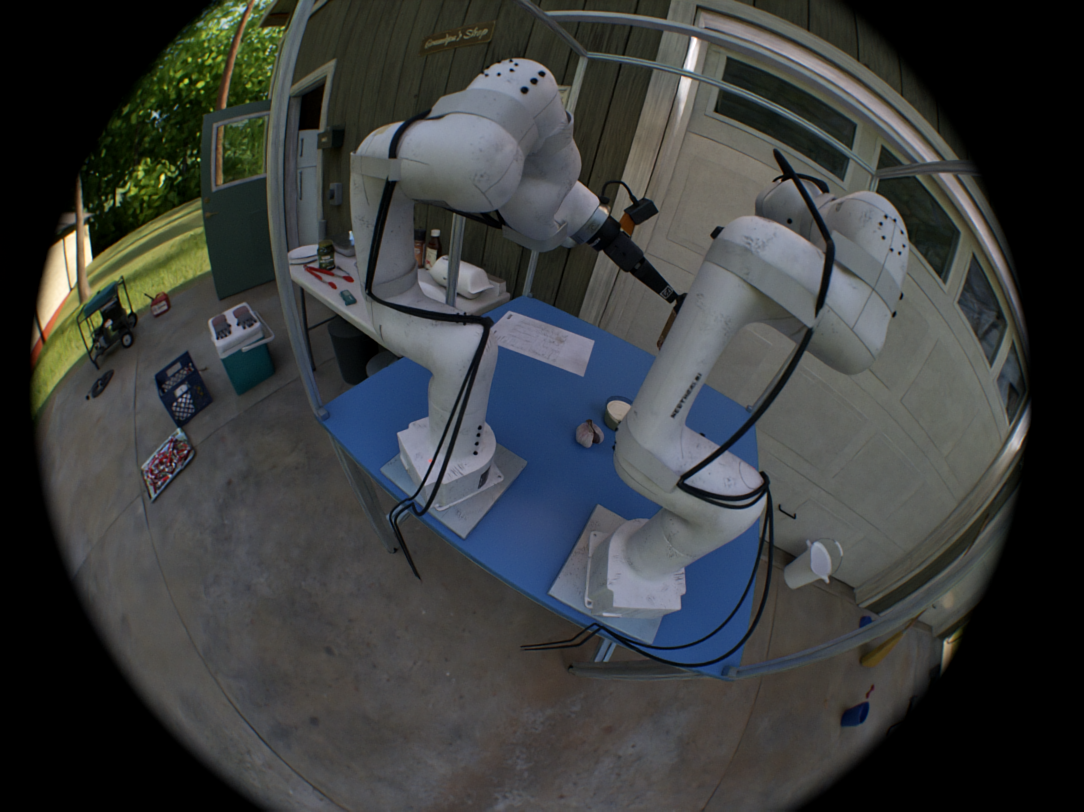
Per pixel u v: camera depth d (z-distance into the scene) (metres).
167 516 0.659
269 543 0.875
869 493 0.848
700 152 0.765
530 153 0.235
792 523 1.205
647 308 1.192
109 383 0.797
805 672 0.660
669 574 0.313
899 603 0.604
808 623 0.909
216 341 1.124
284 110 0.180
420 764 0.414
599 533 0.455
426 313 0.296
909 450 0.639
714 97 0.603
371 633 0.779
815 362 0.874
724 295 0.177
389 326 0.327
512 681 0.762
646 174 0.800
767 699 0.606
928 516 0.544
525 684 0.759
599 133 0.805
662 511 0.315
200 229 3.995
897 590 0.643
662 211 0.964
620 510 0.515
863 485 0.865
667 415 0.225
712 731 0.544
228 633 0.497
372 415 0.556
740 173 0.728
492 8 0.579
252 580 0.724
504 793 0.364
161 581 0.424
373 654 0.719
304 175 2.180
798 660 0.179
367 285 0.285
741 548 0.476
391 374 0.654
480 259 1.341
